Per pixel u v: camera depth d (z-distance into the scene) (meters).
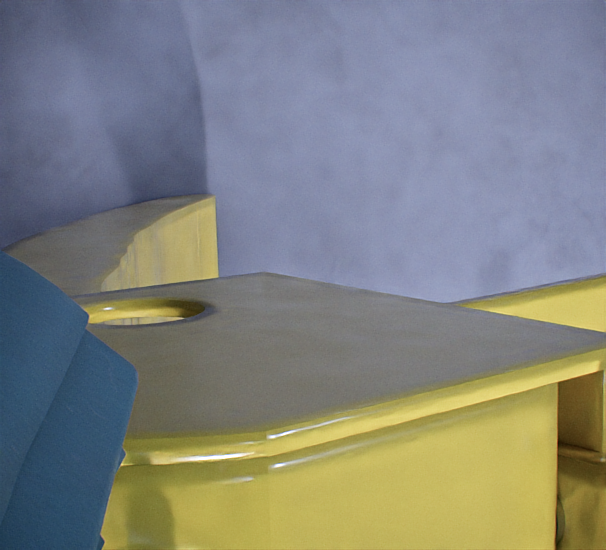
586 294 0.164
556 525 0.094
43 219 0.220
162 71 0.221
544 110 0.238
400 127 0.232
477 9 0.232
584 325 0.164
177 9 0.219
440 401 0.082
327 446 0.077
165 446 0.073
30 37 0.214
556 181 0.241
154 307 0.117
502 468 0.086
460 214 0.238
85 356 0.053
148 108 0.221
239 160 0.226
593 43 0.238
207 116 0.224
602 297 0.166
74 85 0.217
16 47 0.214
